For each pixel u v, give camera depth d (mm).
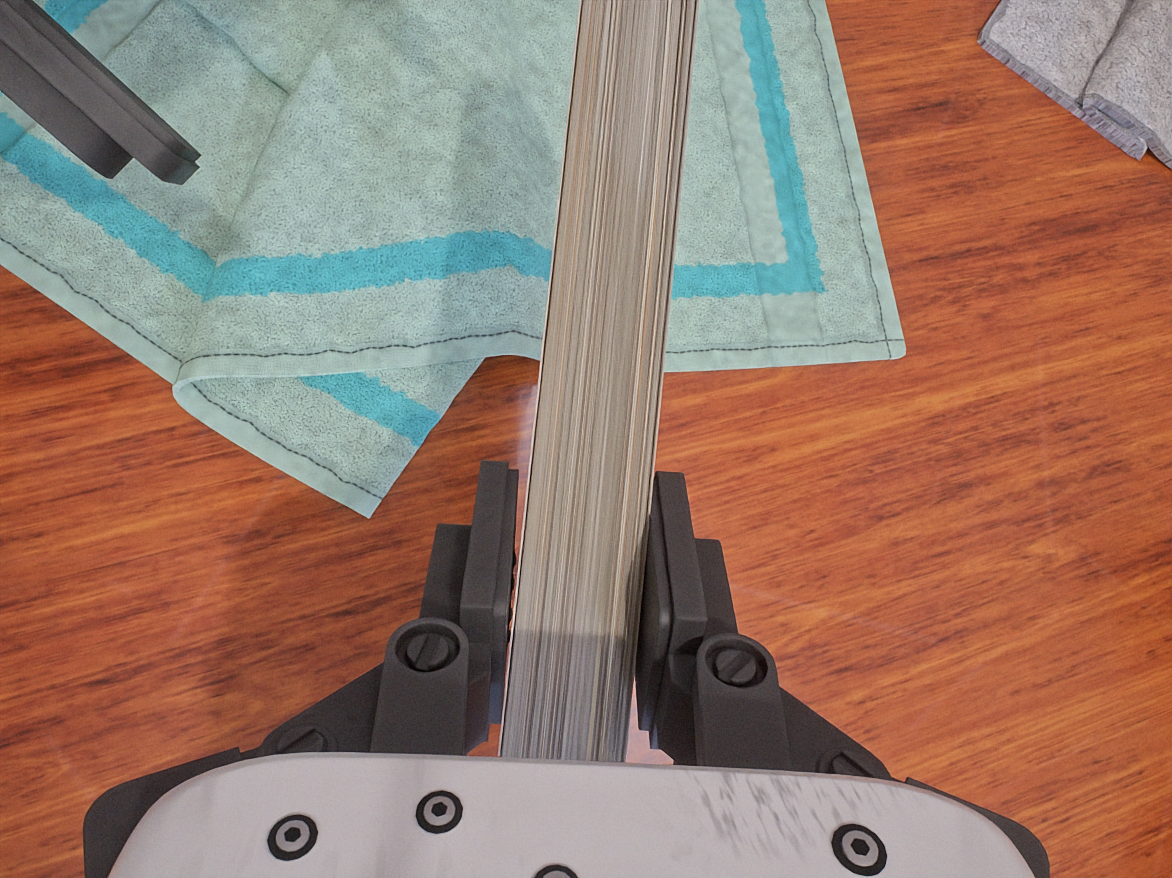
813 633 369
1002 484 406
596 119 168
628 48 170
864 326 411
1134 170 474
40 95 153
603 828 97
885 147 445
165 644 320
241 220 355
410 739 121
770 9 451
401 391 357
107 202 357
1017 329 431
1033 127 468
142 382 343
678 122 169
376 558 342
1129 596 403
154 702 314
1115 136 472
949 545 392
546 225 379
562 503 162
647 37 170
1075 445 420
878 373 409
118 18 379
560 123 408
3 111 358
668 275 166
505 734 158
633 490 163
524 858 93
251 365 339
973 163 454
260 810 96
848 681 366
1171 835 376
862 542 385
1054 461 415
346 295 359
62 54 146
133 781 121
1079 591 399
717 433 385
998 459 409
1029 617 391
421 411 356
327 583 336
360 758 102
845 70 453
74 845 298
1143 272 456
